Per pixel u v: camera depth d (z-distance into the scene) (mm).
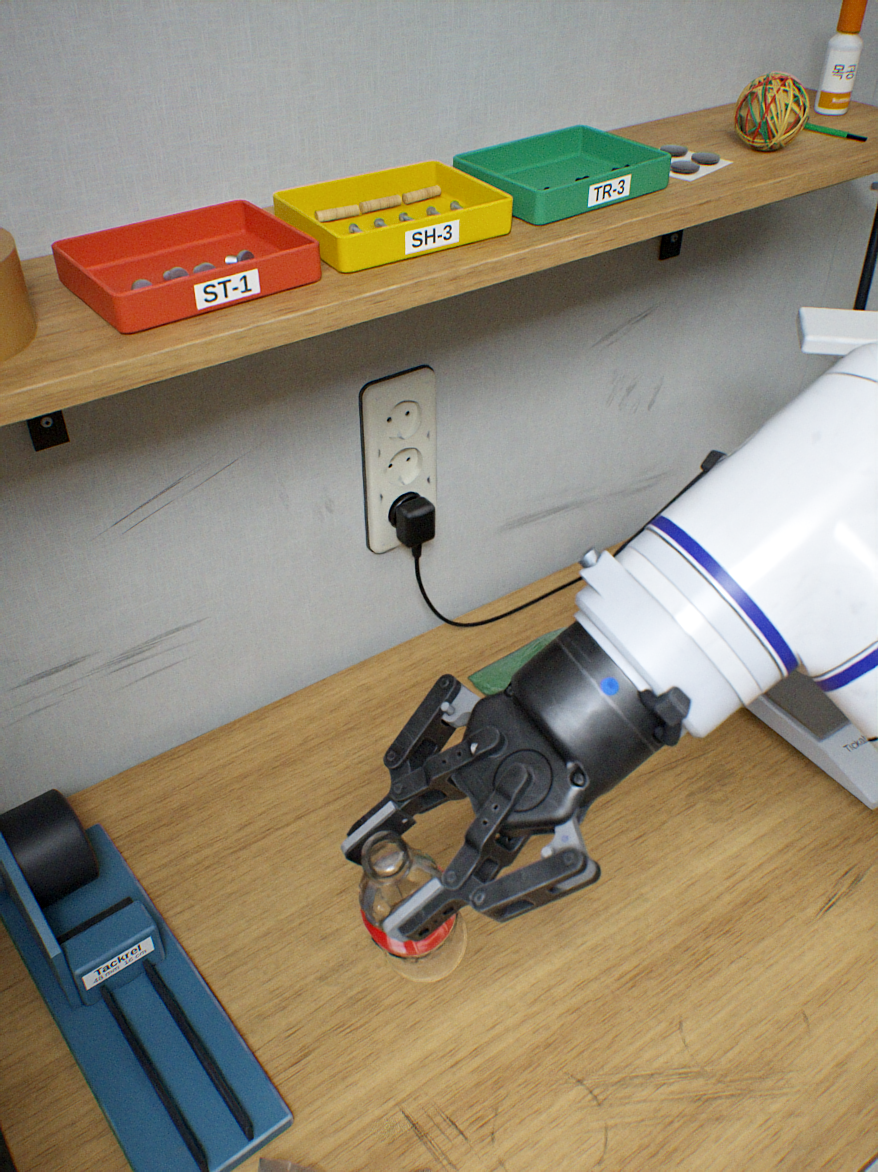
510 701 534
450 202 730
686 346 1094
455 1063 718
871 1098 701
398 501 948
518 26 778
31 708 847
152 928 729
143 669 894
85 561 803
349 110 735
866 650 466
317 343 822
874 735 490
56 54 610
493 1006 750
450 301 878
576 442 1072
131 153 664
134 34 629
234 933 795
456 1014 745
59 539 780
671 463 1191
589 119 863
